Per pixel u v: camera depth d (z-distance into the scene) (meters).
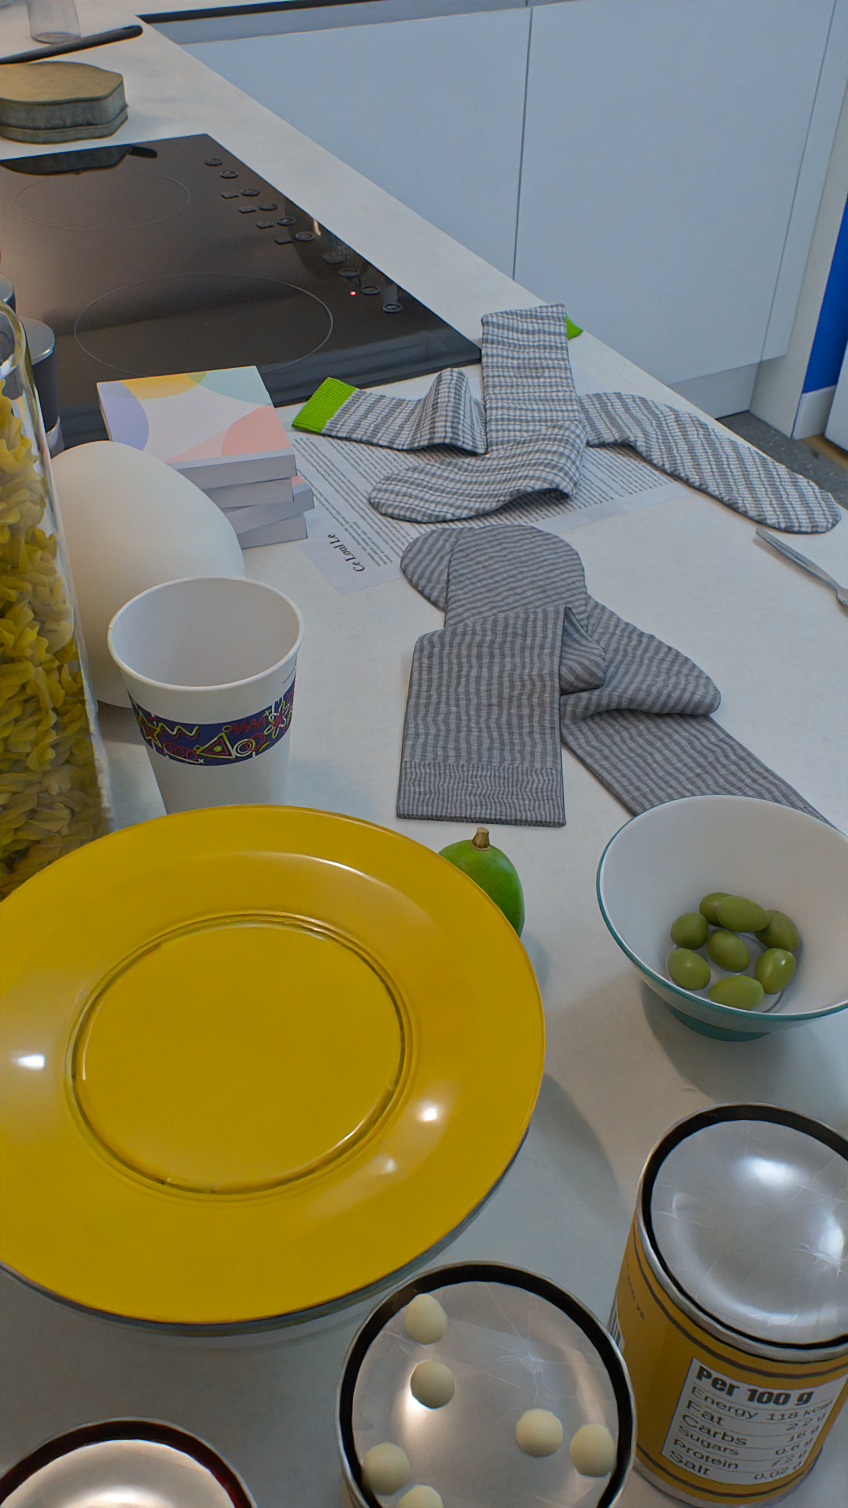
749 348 2.688
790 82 2.349
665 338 2.564
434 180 2.129
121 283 1.094
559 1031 0.542
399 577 0.788
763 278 2.593
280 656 0.582
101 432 0.904
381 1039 0.437
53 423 0.729
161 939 0.467
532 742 0.671
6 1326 0.447
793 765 0.668
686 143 2.320
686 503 0.859
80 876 0.473
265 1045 0.434
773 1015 0.477
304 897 0.479
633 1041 0.539
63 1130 0.407
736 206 2.455
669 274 2.474
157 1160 0.402
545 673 0.688
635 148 2.275
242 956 0.462
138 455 0.640
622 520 0.842
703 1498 0.404
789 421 2.804
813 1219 0.367
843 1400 0.377
